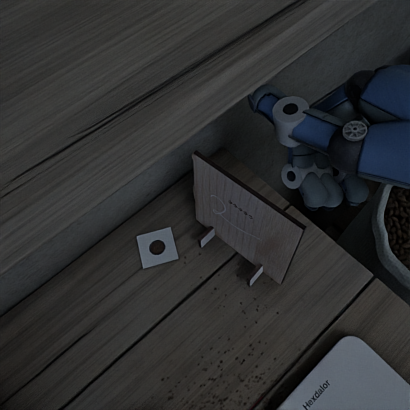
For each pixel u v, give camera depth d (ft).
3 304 1.704
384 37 2.748
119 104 0.488
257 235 1.548
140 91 0.497
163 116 0.477
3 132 0.476
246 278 1.753
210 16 0.563
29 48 0.550
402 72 0.952
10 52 0.548
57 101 0.496
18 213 0.419
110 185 0.485
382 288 1.702
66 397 1.556
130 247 1.859
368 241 2.291
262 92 1.099
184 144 1.871
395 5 2.520
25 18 0.584
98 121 0.476
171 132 0.501
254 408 1.505
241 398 1.520
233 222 1.621
